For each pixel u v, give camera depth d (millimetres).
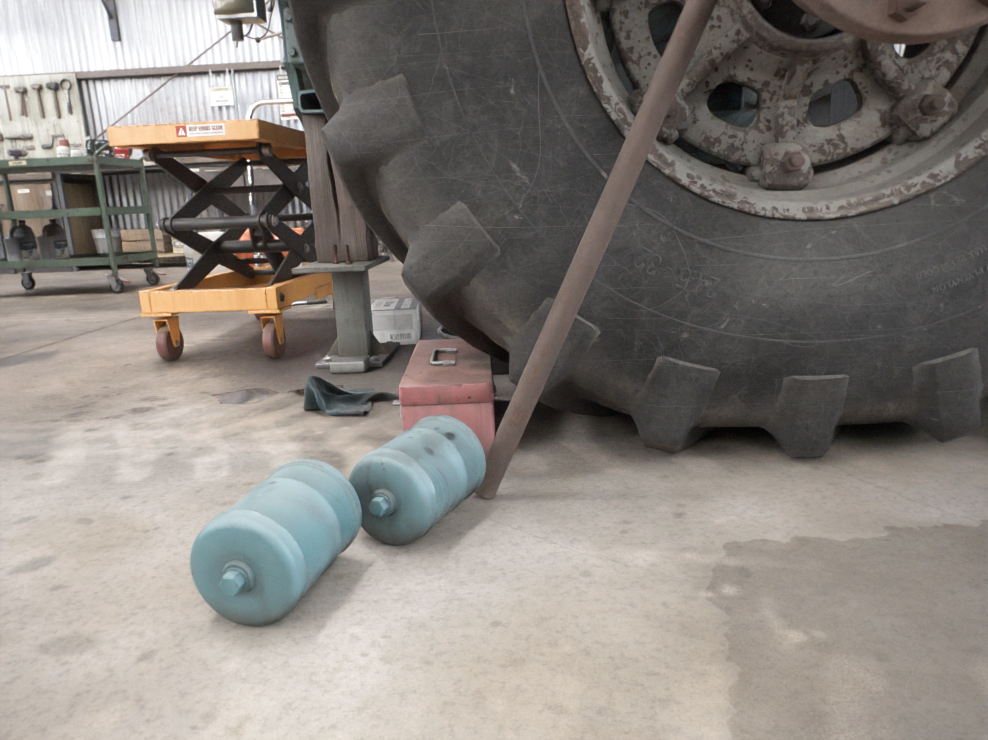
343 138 1174
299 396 1915
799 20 1232
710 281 1192
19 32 6896
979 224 1166
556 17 1140
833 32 1245
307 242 2770
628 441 1458
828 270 1184
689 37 1017
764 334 1190
